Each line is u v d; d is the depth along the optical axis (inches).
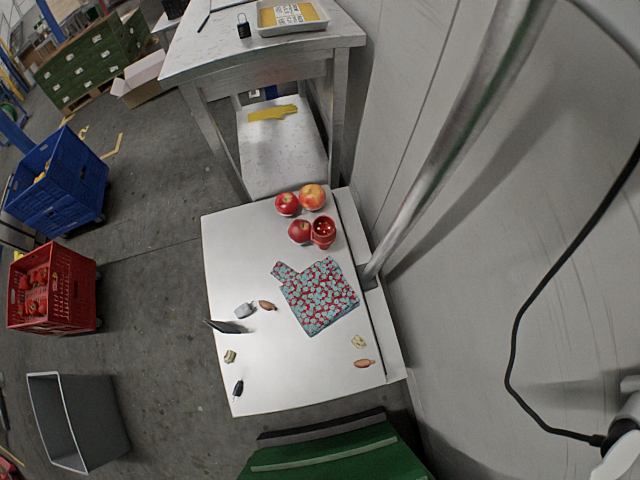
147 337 44.35
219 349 26.08
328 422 38.51
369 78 24.76
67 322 31.78
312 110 64.96
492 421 14.74
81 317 36.20
